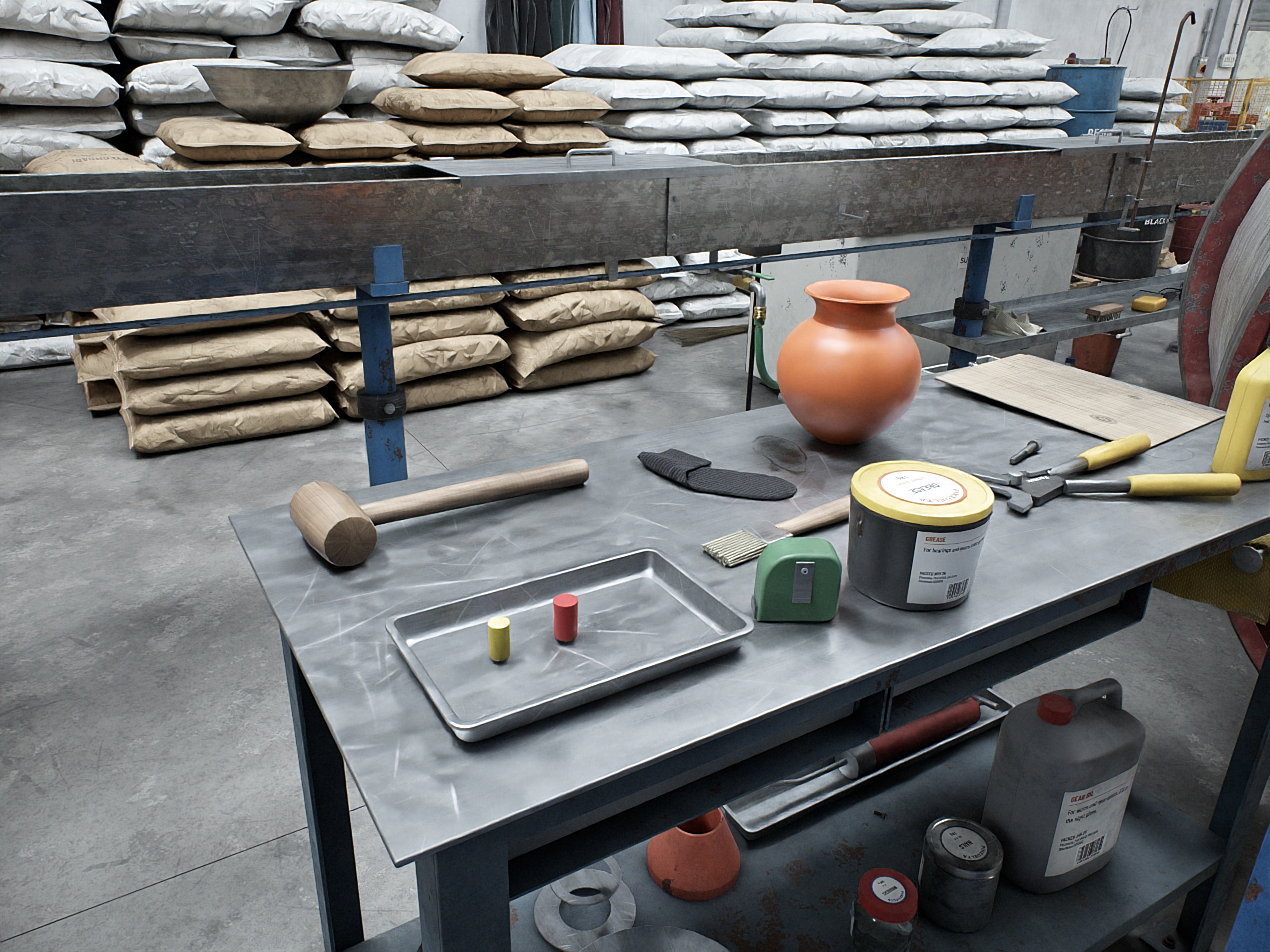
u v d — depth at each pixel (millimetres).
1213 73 9288
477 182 1989
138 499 2995
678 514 1029
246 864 1662
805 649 796
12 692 2094
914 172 2663
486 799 628
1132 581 988
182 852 1685
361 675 751
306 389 3498
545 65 4236
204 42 4102
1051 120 6061
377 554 933
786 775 886
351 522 887
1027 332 3200
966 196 2805
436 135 3936
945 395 1421
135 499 2994
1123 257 6244
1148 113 6786
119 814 1766
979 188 2821
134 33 3984
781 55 5237
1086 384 1446
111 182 1905
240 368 3417
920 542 820
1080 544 983
